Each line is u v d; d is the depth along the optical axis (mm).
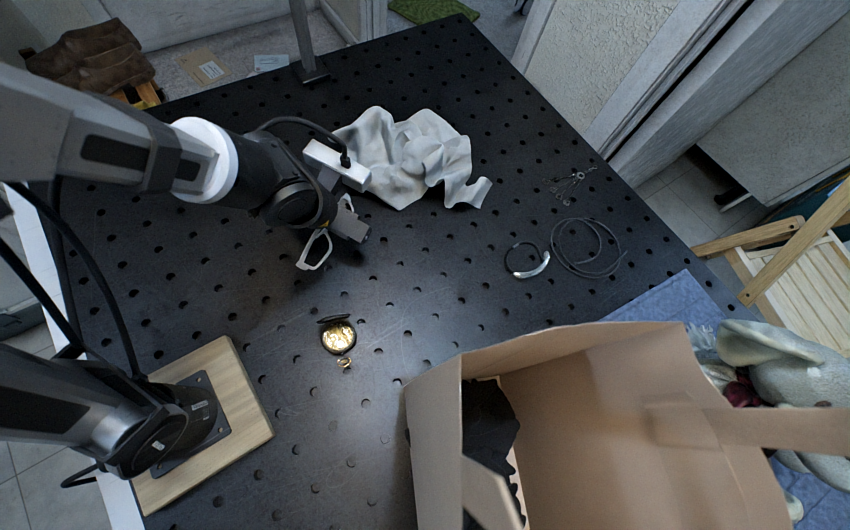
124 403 267
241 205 276
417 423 336
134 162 182
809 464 341
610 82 800
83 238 504
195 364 441
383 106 675
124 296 480
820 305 1000
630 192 658
